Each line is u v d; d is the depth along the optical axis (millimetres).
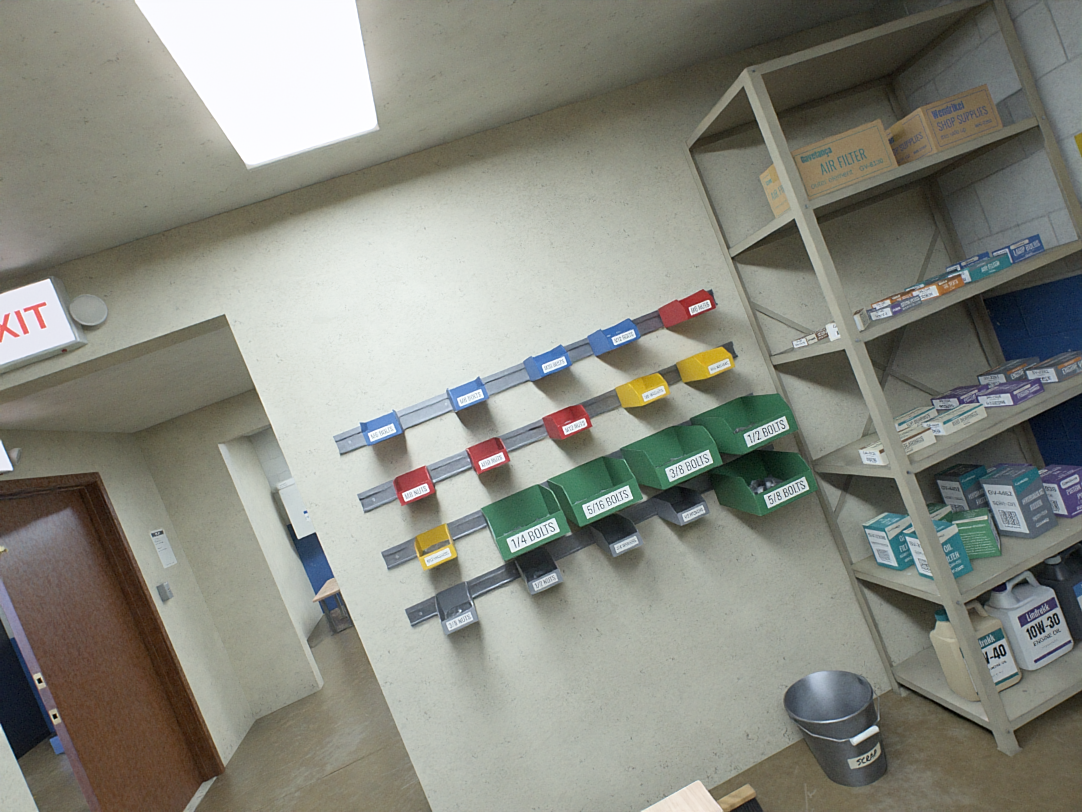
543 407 2049
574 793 2017
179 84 1294
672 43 1970
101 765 3072
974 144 1823
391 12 1333
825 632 2196
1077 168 1882
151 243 1858
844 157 1798
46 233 1633
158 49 1182
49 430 3590
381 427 1758
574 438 2063
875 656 2226
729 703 2122
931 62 2179
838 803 1836
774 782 2016
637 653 2072
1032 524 1889
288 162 1762
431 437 1981
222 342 3232
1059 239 2007
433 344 1993
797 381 2214
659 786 2068
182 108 1369
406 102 1699
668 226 2151
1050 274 2076
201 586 4632
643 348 2118
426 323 1992
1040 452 2361
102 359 1856
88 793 2949
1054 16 1789
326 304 1940
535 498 2016
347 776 3209
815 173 1786
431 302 1997
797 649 2174
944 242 2316
